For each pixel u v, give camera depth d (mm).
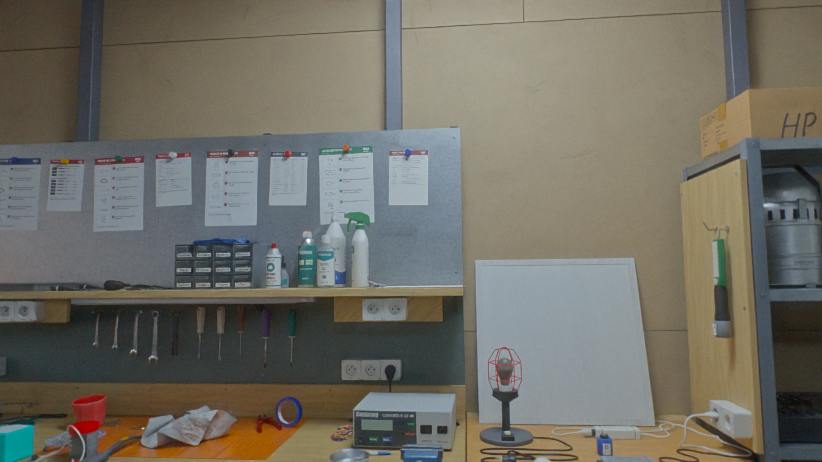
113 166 2140
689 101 2032
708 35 2045
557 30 2103
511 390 1692
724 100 2020
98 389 2054
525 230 2054
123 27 2286
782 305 1943
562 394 1864
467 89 2119
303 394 1976
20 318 1871
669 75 2047
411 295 1727
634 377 1860
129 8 2290
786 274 1568
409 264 1994
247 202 2074
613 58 2073
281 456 1546
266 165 2079
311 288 1862
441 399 1719
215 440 1700
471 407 2021
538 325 1950
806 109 1568
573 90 2078
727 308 1542
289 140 2078
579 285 1984
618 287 1968
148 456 1555
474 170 2091
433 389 1932
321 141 2065
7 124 2303
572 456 1514
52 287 1892
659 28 2065
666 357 1968
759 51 2022
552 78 2090
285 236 2049
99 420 1857
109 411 2043
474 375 2029
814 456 1422
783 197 1584
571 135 2065
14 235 2159
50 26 2320
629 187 2029
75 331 2101
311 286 1922
